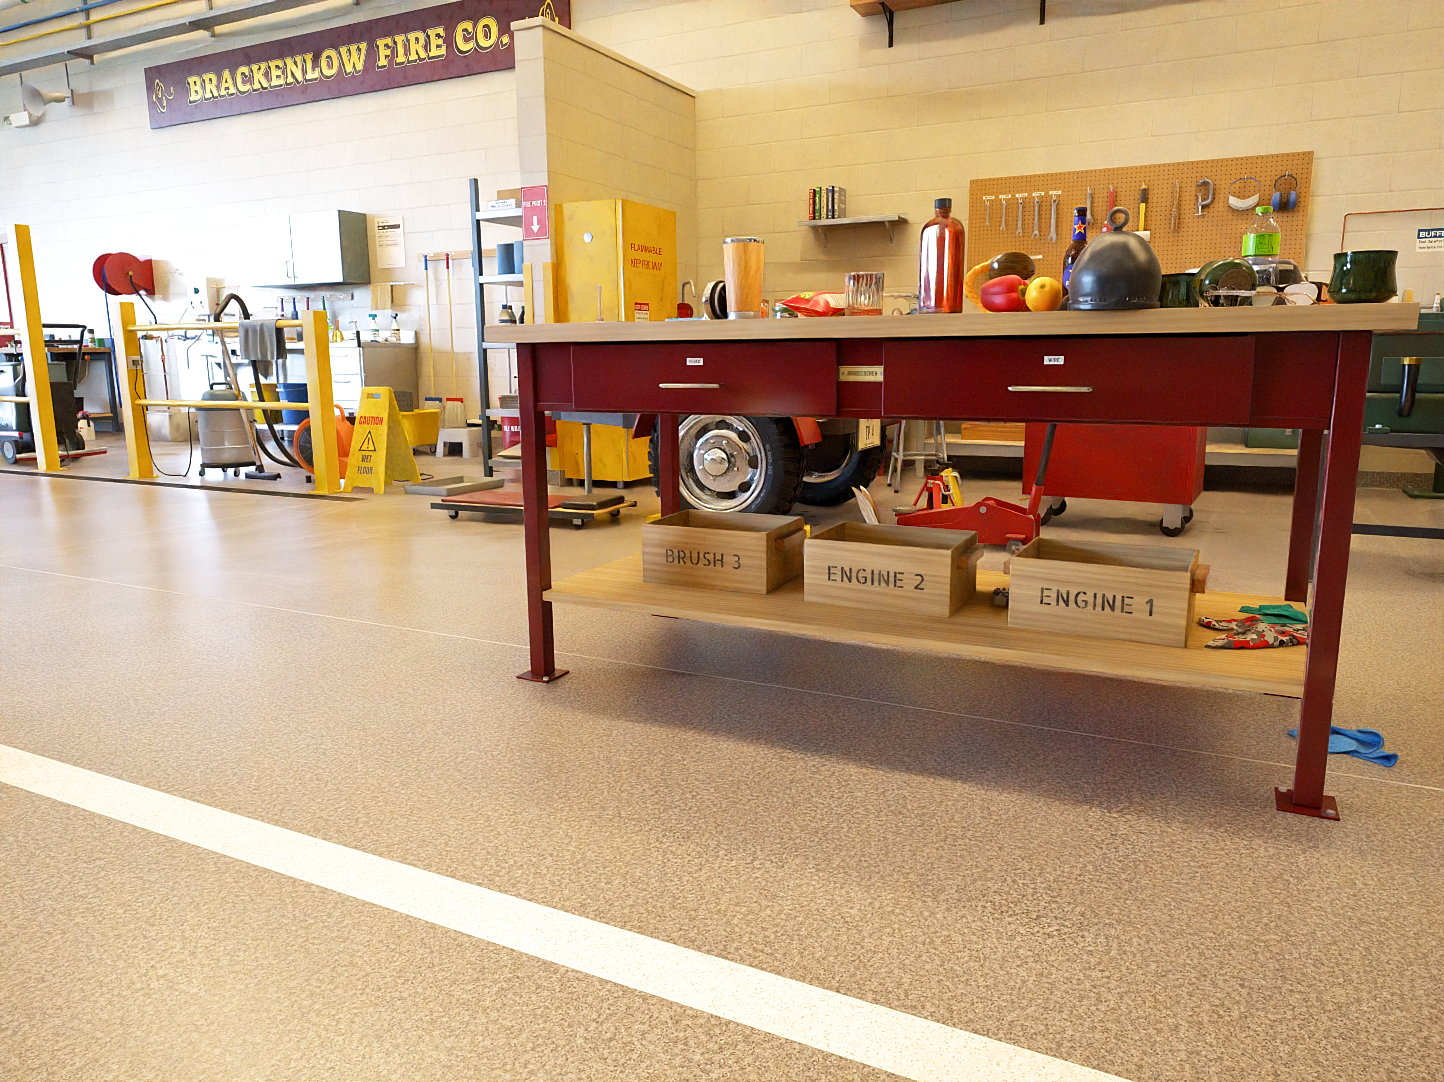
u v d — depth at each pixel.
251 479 6.452
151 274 10.036
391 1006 1.218
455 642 2.758
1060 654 1.875
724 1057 1.125
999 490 5.662
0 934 1.377
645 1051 1.136
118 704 2.287
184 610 3.130
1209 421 1.677
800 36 6.663
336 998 1.234
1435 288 5.334
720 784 1.837
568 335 2.183
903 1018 1.189
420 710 2.232
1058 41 5.962
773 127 6.850
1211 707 2.210
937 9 6.243
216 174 9.391
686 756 1.966
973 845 1.603
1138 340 1.706
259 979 1.273
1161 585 1.907
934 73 6.314
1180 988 1.240
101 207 10.230
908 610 2.173
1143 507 5.011
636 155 6.449
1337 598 1.642
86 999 1.236
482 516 4.901
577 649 2.683
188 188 9.596
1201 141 5.712
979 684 2.375
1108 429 4.231
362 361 8.092
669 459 2.932
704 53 6.990
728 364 2.065
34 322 6.868
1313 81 5.428
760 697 2.298
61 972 1.291
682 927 1.381
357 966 1.299
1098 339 1.735
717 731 2.094
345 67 8.433
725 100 6.976
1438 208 5.258
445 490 5.577
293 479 6.434
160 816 1.727
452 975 1.278
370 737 2.077
